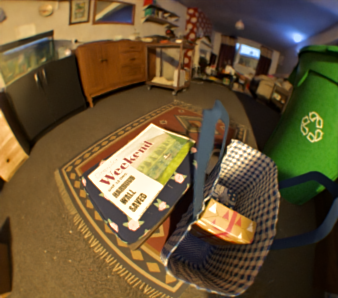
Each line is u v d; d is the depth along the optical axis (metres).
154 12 0.987
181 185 0.285
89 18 0.490
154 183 0.246
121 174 0.263
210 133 0.128
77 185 0.469
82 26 0.530
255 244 0.163
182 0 1.040
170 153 0.320
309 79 0.185
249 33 2.045
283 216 0.385
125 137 0.764
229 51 3.653
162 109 1.114
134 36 1.178
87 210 0.393
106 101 1.291
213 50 4.120
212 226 0.204
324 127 0.172
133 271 0.250
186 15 1.647
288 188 0.422
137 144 0.349
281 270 0.152
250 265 0.119
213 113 0.132
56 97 0.696
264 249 0.123
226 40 3.321
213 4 0.992
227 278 0.134
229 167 0.419
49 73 0.485
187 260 0.297
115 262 0.266
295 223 0.327
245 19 1.196
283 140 0.461
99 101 1.304
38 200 0.334
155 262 0.289
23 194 0.297
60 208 0.361
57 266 0.138
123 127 0.852
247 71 3.852
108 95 1.480
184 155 0.318
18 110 0.327
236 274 0.125
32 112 0.501
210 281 0.151
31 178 0.407
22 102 0.343
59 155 0.598
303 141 0.313
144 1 0.740
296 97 0.332
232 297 0.139
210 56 3.490
